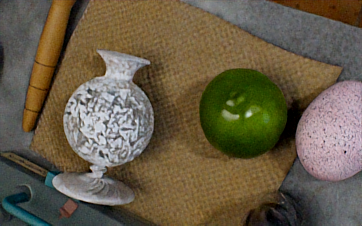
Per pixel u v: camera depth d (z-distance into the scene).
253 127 0.409
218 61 0.490
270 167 0.473
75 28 0.555
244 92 0.411
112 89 0.463
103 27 0.539
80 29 0.550
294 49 0.464
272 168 0.472
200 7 0.498
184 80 0.504
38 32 0.574
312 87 0.455
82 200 0.464
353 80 0.421
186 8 0.502
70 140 0.472
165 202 0.516
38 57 0.547
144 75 0.522
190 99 0.502
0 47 0.596
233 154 0.431
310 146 0.403
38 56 0.547
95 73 0.544
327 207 0.455
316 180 0.459
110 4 0.535
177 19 0.506
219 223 0.493
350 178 0.447
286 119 0.431
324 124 0.398
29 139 0.582
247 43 0.477
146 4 0.518
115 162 0.475
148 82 0.520
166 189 0.515
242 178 0.484
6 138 0.595
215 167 0.494
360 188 0.444
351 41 0.444
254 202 0.480
